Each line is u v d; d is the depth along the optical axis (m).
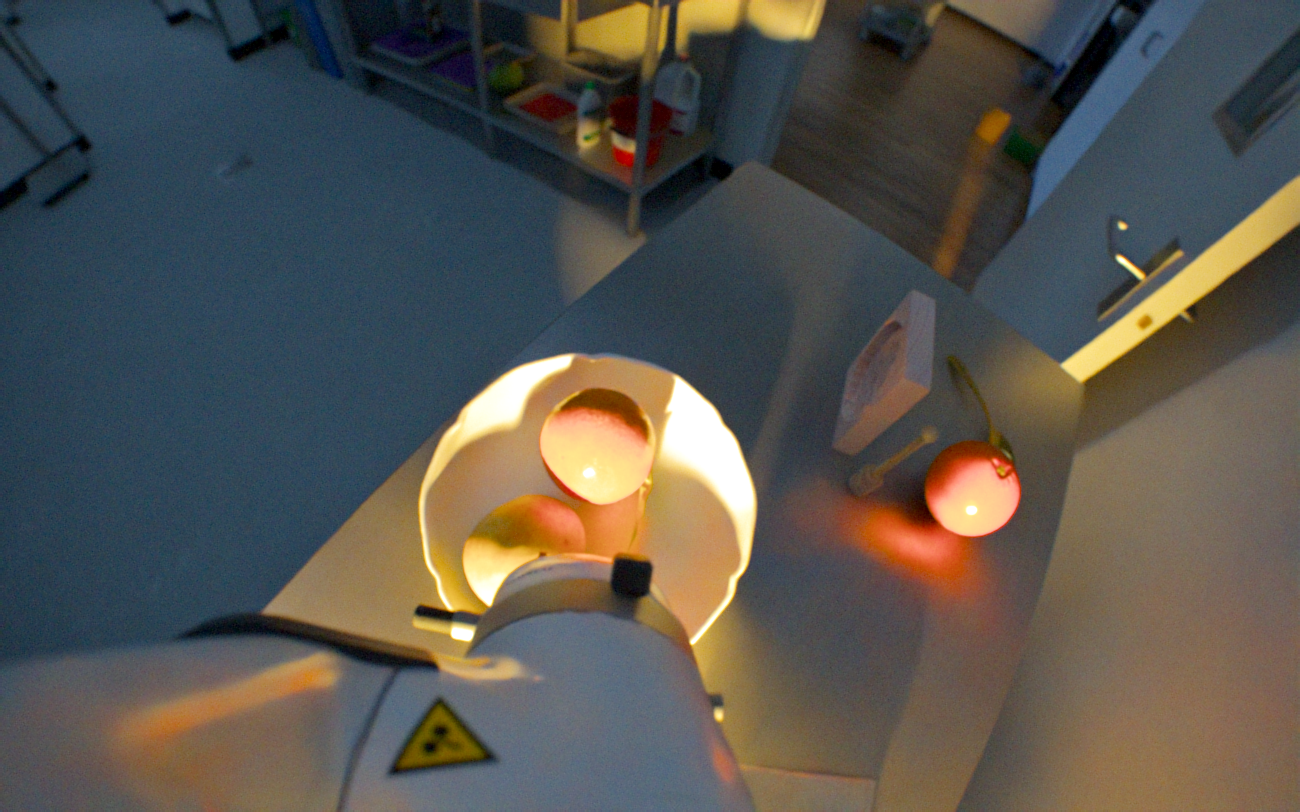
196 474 1.189
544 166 1.925
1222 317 0.478
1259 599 0.270
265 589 1.086
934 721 0.313
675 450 0.379
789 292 0.486
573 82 1.763
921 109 2.676
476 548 0.279
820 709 0.314
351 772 0.063
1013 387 0.469
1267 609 0.258
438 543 0.302
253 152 1.874
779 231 0.527
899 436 0.424
